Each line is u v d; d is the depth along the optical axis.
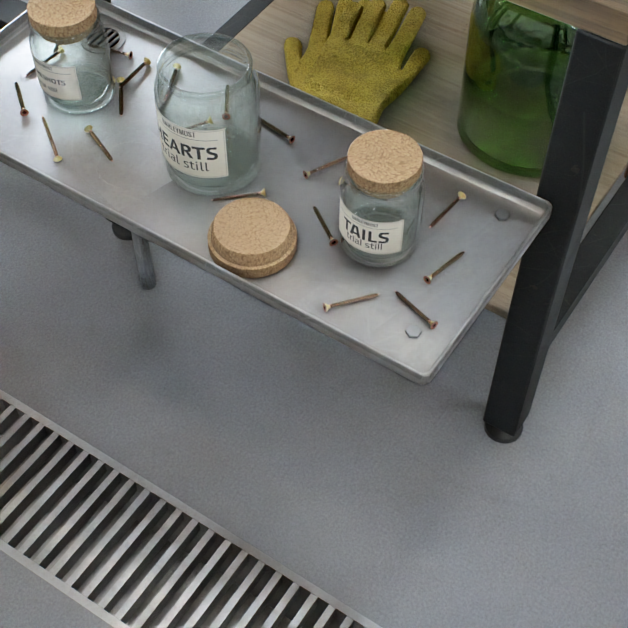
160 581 1.292
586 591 1.169
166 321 1.380
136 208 0.973
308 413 1.299
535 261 1.029
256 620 1.264
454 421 1.293
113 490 1.262
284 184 0.990
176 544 1.201
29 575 1.180
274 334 1.368
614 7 0.799
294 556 1.192
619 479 1.248
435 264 0.935
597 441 1.277
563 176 0.937
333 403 1.307
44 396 1.314
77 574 1.181
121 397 1.313
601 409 1.303
